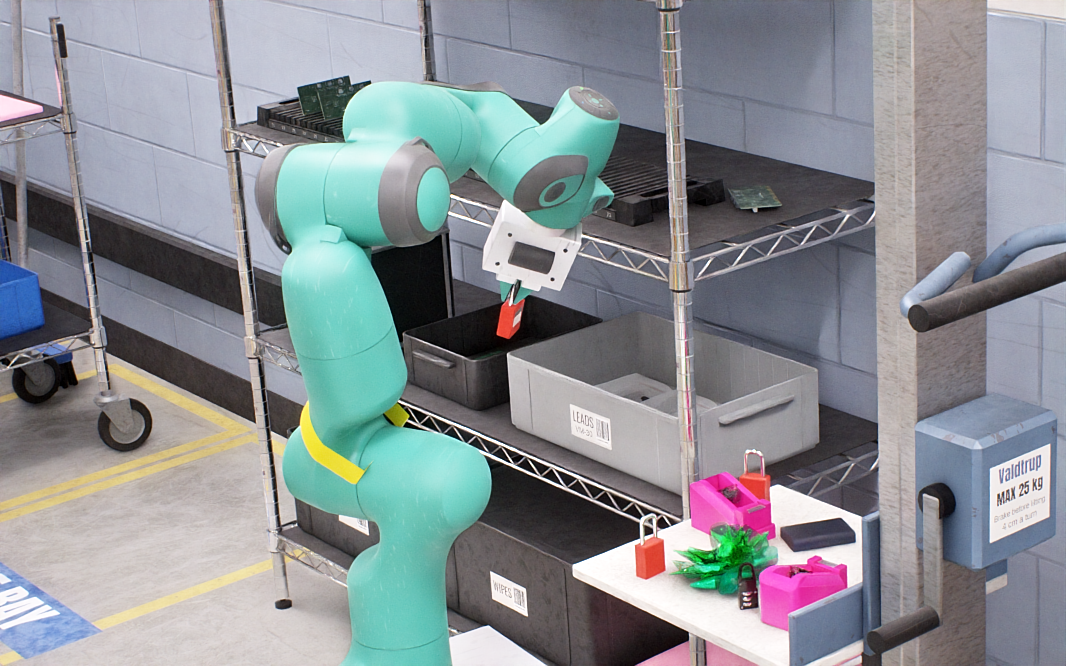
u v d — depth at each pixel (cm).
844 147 350.0
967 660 273.2
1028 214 323.9
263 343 411.1
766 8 355.7
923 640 267.1
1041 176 320.2
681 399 318.1
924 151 247.7
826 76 349.1
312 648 416.6
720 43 366.4
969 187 253.6
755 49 360.2
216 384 537.4
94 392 553.9
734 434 334.9
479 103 276.5
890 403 259.7
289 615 430.2
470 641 288.3
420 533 249.3
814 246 361.1
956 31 246.4
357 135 245.4
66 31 553.3
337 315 237.8
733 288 379.5
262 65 483.2
